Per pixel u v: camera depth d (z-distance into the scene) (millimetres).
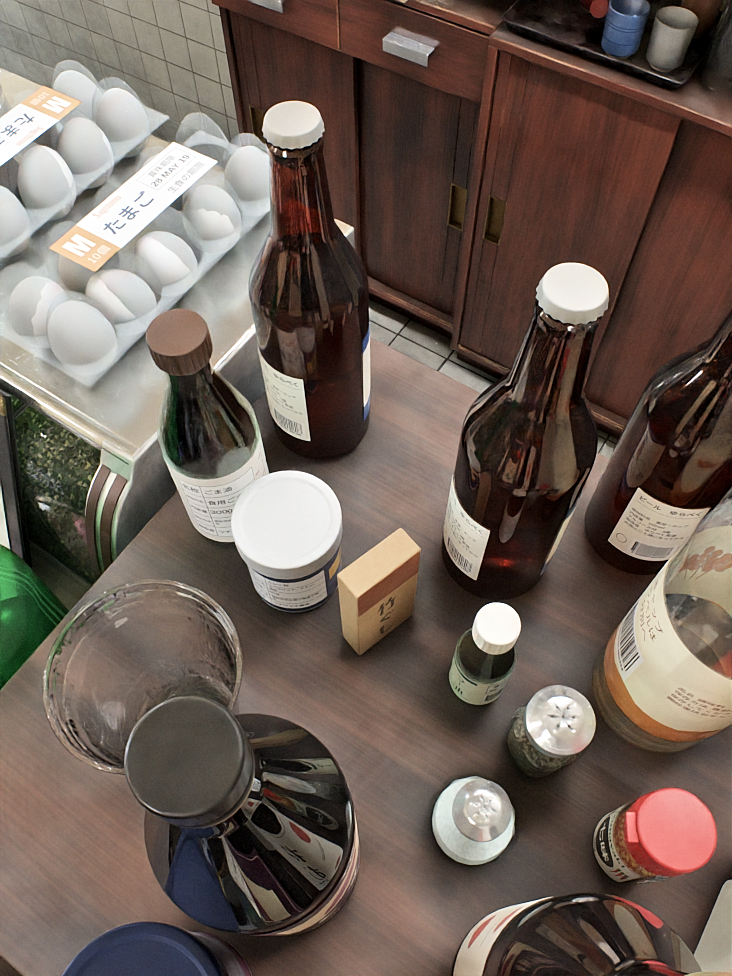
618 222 1476
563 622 525
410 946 433
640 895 444
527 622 525
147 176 569
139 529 580
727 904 407
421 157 1721
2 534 643
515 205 1585
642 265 1544
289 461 587
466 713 496
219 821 213
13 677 508
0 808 469
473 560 489
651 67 1278
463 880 449
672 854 371
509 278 1748
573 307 320
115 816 467
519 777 477
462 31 1383
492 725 492
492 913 416
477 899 444
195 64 2225
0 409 549
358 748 486
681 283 1523
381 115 1695
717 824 462
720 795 470
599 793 472
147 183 566
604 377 1843
